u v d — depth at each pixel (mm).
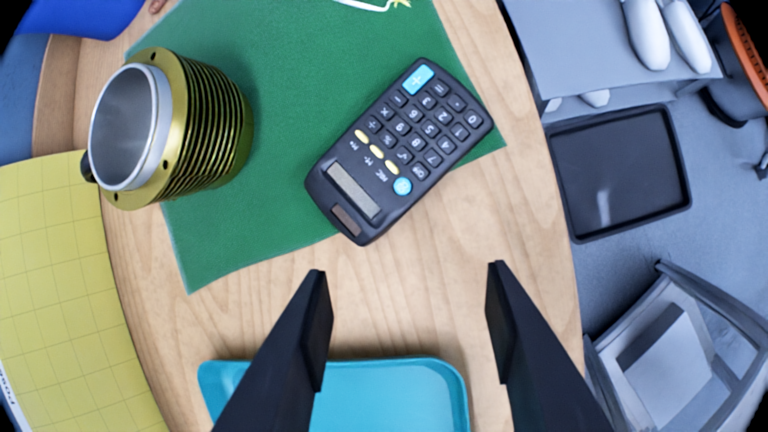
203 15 306
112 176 234
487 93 251
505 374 99
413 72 248
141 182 221
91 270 343
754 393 242
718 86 687
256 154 300
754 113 555
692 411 933
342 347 297
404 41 261
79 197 341
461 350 272
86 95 370
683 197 923
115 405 324
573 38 639
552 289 252
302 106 286
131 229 352
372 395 292
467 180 261
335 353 299
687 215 930
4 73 208
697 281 675
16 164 257
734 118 729
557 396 71
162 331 353
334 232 288
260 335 316
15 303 239
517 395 89
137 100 255
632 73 611
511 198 254
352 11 268
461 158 248
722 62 556
